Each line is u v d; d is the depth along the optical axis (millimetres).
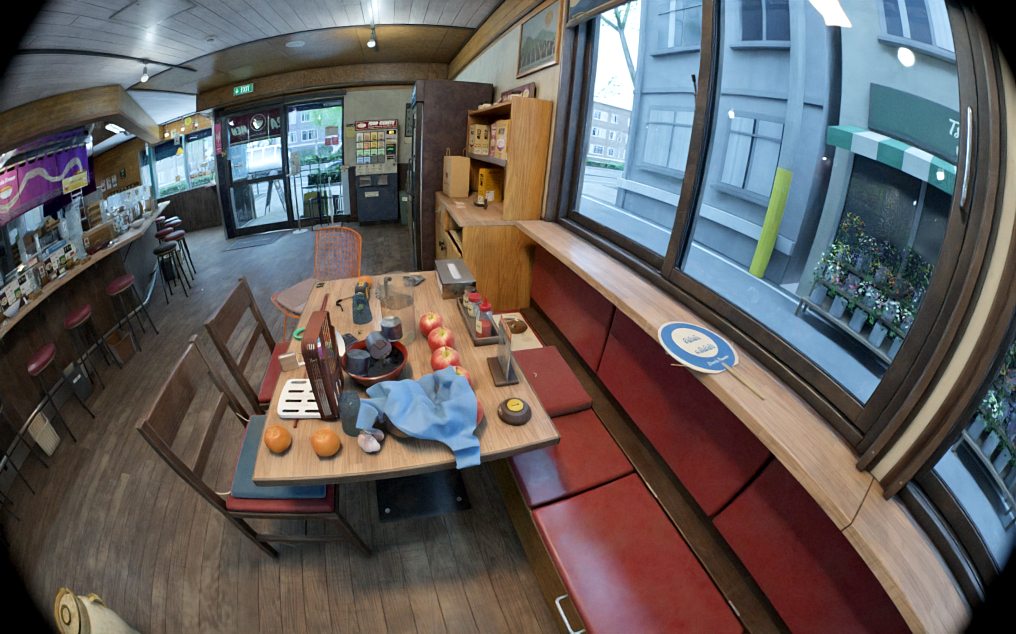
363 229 4389
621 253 1099
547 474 884
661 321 748
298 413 639
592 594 558
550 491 832
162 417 469
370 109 3959
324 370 597
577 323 1289
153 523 620
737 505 570
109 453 740
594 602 539
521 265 1726
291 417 634
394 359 816
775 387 533
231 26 1170
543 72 1357
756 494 523
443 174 2160
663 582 565
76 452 565
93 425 795
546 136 1402
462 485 1238
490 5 1756
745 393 519
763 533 478
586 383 1265
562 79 1171
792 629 286
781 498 456
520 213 1571
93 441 716
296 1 1202
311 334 577
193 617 390
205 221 4632
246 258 3281
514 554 989
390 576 850
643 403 935
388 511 1074
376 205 4431
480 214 1643
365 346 850
